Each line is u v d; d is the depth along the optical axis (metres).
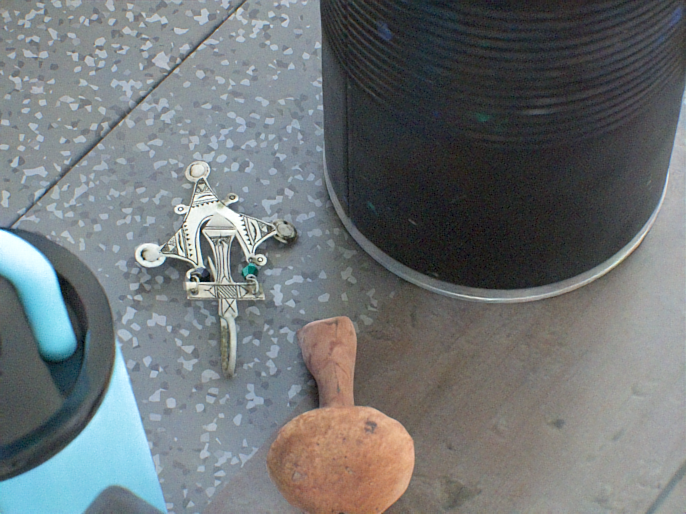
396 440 0.504
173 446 0.535
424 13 0.460
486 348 0.549
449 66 0.471
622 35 0.465
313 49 0.602
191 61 0.599
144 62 0.598
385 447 0.503
